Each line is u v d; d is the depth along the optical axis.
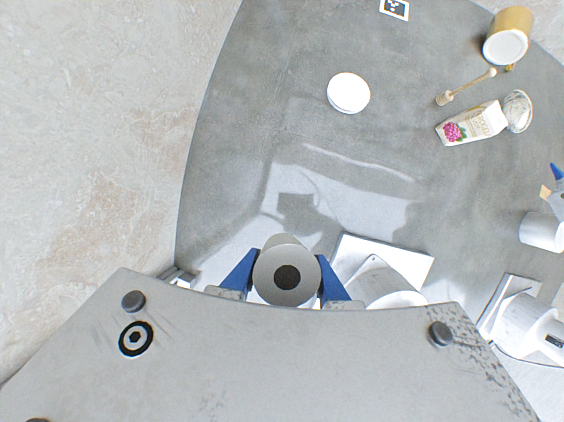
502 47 0.134
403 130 0.230
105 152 0.134
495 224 0.213
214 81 0.265
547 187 0.173
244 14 0.239
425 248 0.245
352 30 0.218
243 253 0.292
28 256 0.072
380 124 0.236
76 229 0.117
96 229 0.141
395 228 0.250
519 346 0.141
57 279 0.097
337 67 0.233
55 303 0.092
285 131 0.259
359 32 0.217
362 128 0.241
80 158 0.109
